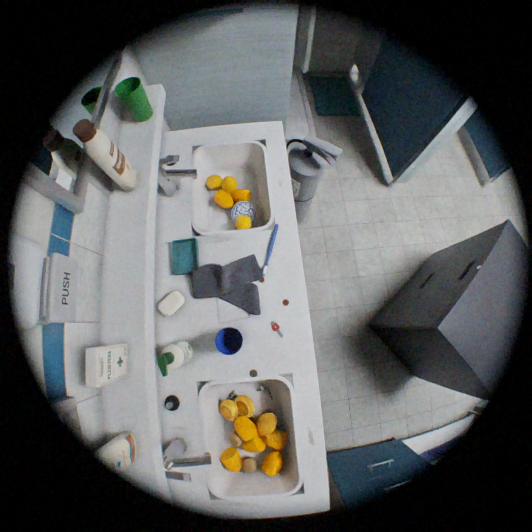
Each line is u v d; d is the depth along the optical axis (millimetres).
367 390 1425
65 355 347
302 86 1971
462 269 1043
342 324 1526
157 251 752
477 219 1733
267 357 678
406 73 1226
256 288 712
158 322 698
